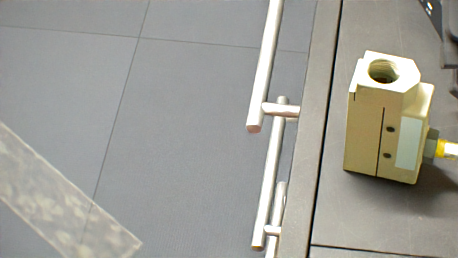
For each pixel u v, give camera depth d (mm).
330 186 675
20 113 1882
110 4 2036
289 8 2014
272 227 955
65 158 1819
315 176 685
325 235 653
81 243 1716
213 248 1703
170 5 2029
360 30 754
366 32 753
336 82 726
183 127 1851
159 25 1998
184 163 1805
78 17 2018
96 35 1989
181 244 1709
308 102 721
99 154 1822
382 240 650
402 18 760
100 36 1987
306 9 2011
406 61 623
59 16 2022
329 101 736
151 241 1714
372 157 664
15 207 1762
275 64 1931
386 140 647
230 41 1968
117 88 1909
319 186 676
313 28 762
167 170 1798
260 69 843
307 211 669
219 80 1912
